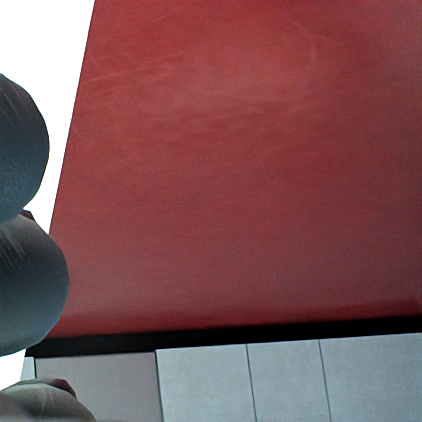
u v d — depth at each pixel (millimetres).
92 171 2949
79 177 2983
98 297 4235
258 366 4848
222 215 3404
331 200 3354
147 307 4457
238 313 4702
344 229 3657
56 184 735
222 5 2143
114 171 2963
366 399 4855
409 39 2346
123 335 4897
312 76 2490
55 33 535
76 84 592
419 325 5085
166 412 4727
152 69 2390
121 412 4704
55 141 665
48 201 766
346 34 2303
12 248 88
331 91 2578
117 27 2195
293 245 3786
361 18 2238
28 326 90
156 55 2327
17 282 88
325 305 4703
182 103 2576
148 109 2592
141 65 2367
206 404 4761
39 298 89
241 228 3549
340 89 2571
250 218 3457
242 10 2169
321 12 2201
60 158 692
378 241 3830
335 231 3670
